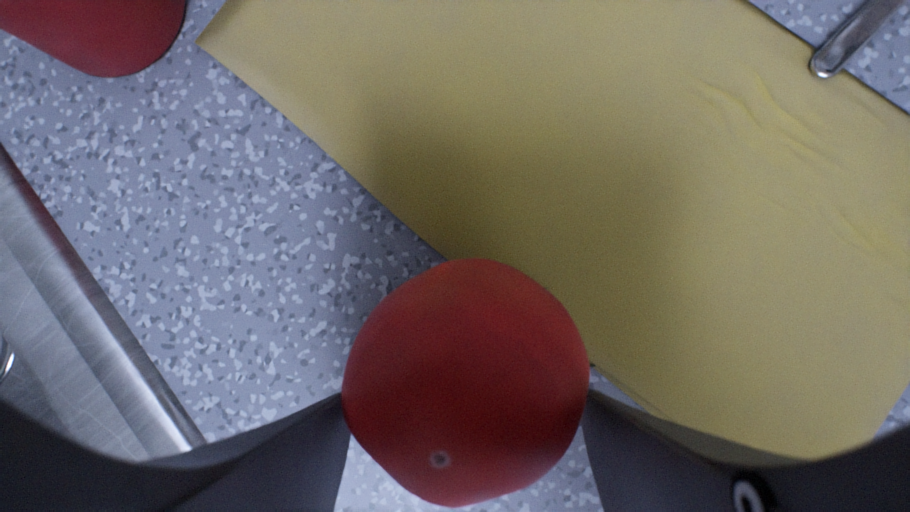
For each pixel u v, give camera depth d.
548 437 0.114
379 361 0.117
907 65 0.171
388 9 0.183
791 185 0.170
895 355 0.164
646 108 0.175
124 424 0.182
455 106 0.179
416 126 0.180
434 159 0.179
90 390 0.183
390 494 0.176
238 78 0.188
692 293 0.170
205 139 0.188
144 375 0.181
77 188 0.191
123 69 0.185
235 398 0.182
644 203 0.173
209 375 0.183
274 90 0.185
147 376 0.181
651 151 0.174
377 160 0.180
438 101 0.180
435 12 0.182
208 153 0.188
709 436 0.091
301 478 0.107
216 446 0.089
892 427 0.165
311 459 0.113
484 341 0.113
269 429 0.101
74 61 0.177
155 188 0.188
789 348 0.167
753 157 0.171
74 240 0.189
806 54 0.173
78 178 0.191
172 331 0.185
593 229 0.173
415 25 0.182
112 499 0.054
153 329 0.185
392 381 0.114
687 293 0.170
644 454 0.099
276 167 0.185
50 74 0.194
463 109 0.179
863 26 0.170
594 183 0.174
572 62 0.178
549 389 0.114
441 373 0.111
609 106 0.176
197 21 0.191
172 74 0.190
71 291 0.184
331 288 0.181
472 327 0.113
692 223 0.171
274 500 0.093
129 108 0.191
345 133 0.182
